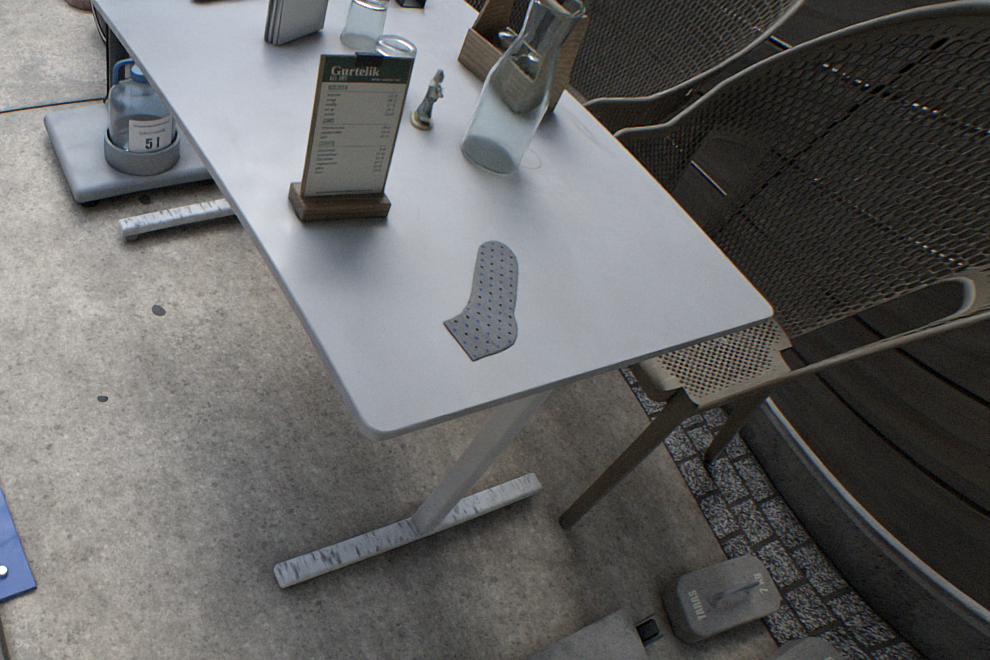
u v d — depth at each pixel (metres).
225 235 1.755
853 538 1.349
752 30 1.124
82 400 1.527
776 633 1.318
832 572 1.390
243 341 1.607
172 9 1.062
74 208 1.786
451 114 0.954
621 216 0.878
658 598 1.358
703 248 0.864
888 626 1.335
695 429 1.559
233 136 0.890
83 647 1.300
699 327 0.790
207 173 1.773
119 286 1.668
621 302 0.797
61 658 1.289
